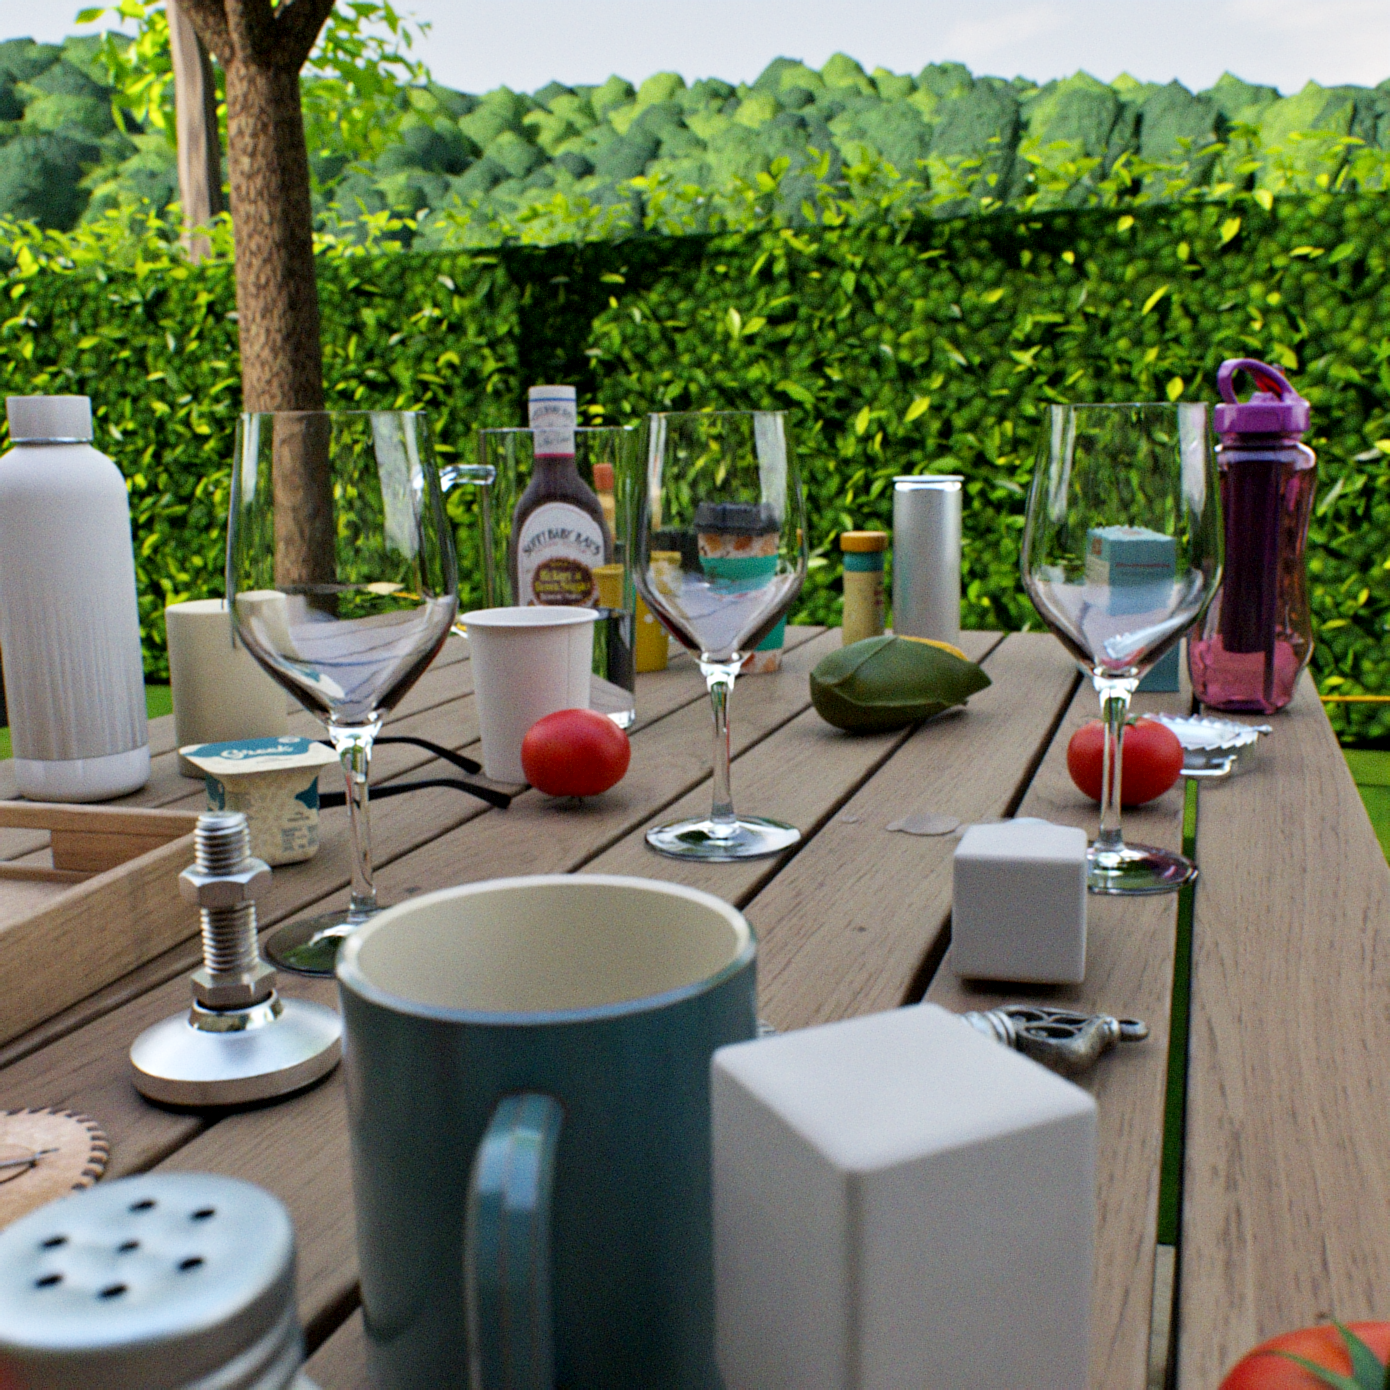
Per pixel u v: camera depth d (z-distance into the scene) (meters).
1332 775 0.821
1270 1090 0.432
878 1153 0.202
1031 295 4.266
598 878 0.329
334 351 5.091
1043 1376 0.221
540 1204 0.226
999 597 4.456
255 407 4.291
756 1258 0.228
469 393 4.942
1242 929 0.571
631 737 0.953
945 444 4.428
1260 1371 0.240
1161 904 0.602
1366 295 3.970
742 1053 0.235
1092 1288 0.333
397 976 0.309
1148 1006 0.496
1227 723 0.884
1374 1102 0.423
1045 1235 0.216
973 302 4.326
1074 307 4.152
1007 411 4.349
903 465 4.483
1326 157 4.016
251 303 4.231
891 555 4.547
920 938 0.566
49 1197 0.374
